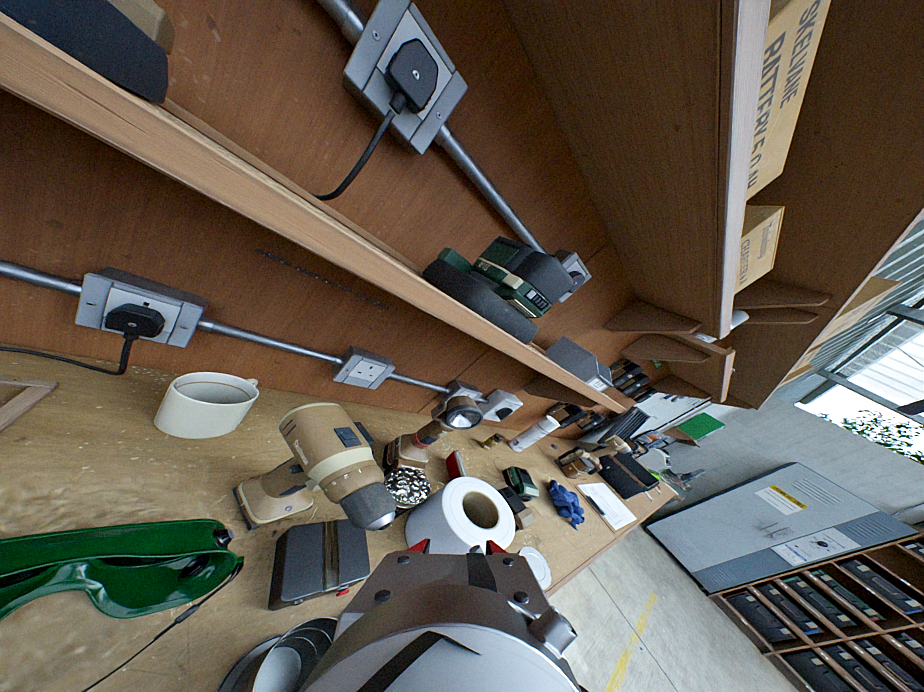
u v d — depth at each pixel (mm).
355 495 239
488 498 459
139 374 374
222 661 217
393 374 554
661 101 238
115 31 128
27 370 302
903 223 445
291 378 495
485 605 72
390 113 241
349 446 261
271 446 401
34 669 173
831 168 440
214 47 215
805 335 862
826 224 522
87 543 183
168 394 305
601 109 281
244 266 335
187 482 303
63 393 304
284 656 238
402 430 635
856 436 2711
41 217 249
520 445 913
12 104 203
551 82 290
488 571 105
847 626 2173
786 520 2507
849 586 2438
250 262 335
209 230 298
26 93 93
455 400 452
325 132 272
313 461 248
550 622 71
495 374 731
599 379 572
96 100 99
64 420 285
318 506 368
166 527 218
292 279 367
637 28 203
